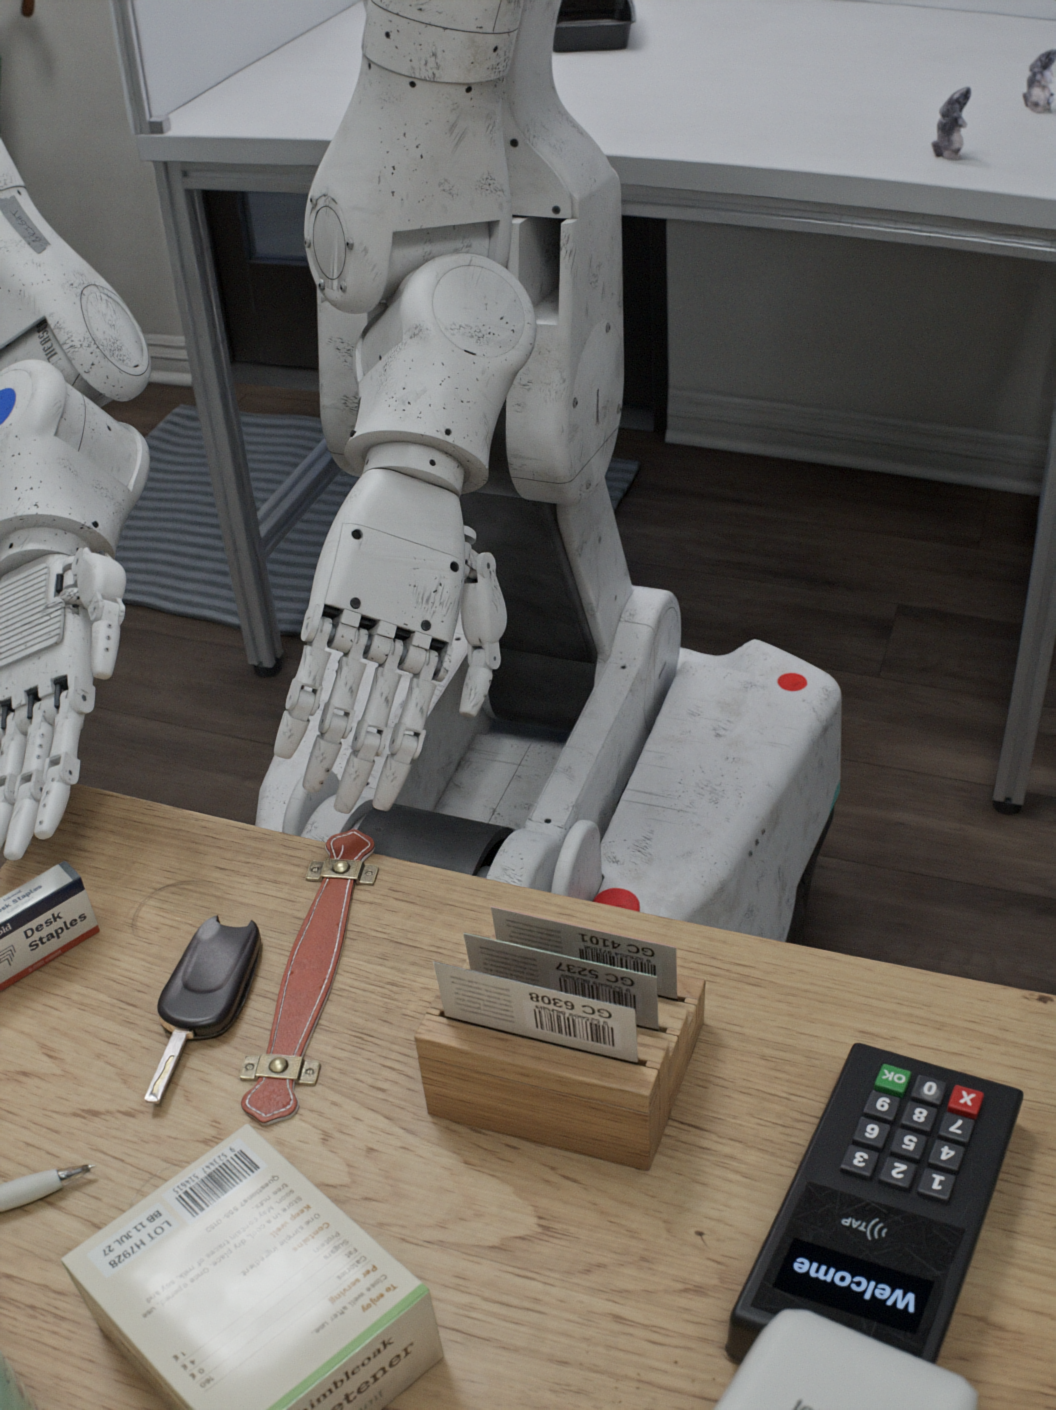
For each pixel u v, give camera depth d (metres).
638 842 1.348
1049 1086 0.666
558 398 1.082
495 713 1.535
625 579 1.461
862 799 1.918
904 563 2.322
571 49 1.832
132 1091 0.694
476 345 0.805
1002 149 1.499
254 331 2.923
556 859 1.262
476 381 0.803
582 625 1.398
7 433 0.832
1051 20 1.929
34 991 0.745
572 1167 0.651
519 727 1.601
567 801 1.298
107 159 2.701
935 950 1.713
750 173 1.479
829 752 1.514
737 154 1.501
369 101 0.775
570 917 0.769
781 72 1.732
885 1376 0.381
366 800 1.293
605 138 1.557
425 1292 0.546
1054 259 1.433
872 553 2.347
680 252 2.450
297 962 0.750
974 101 1.631
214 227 2.803
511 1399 0.565
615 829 1.362
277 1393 0.514
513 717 1.531
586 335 1.101
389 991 0.737
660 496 2.507
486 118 0.787
